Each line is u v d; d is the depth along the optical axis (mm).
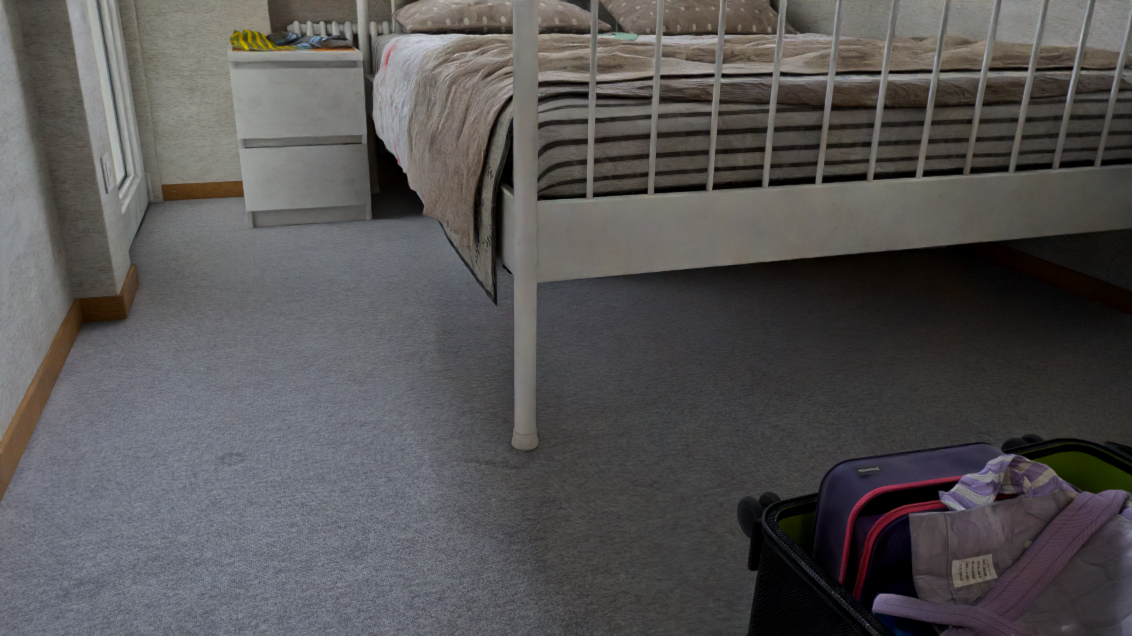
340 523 1330
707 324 2133
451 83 1796
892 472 853
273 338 2003
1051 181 1735
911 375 1874
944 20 1536
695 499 1409
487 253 1552
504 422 1643
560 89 1476
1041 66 1947
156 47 3021
